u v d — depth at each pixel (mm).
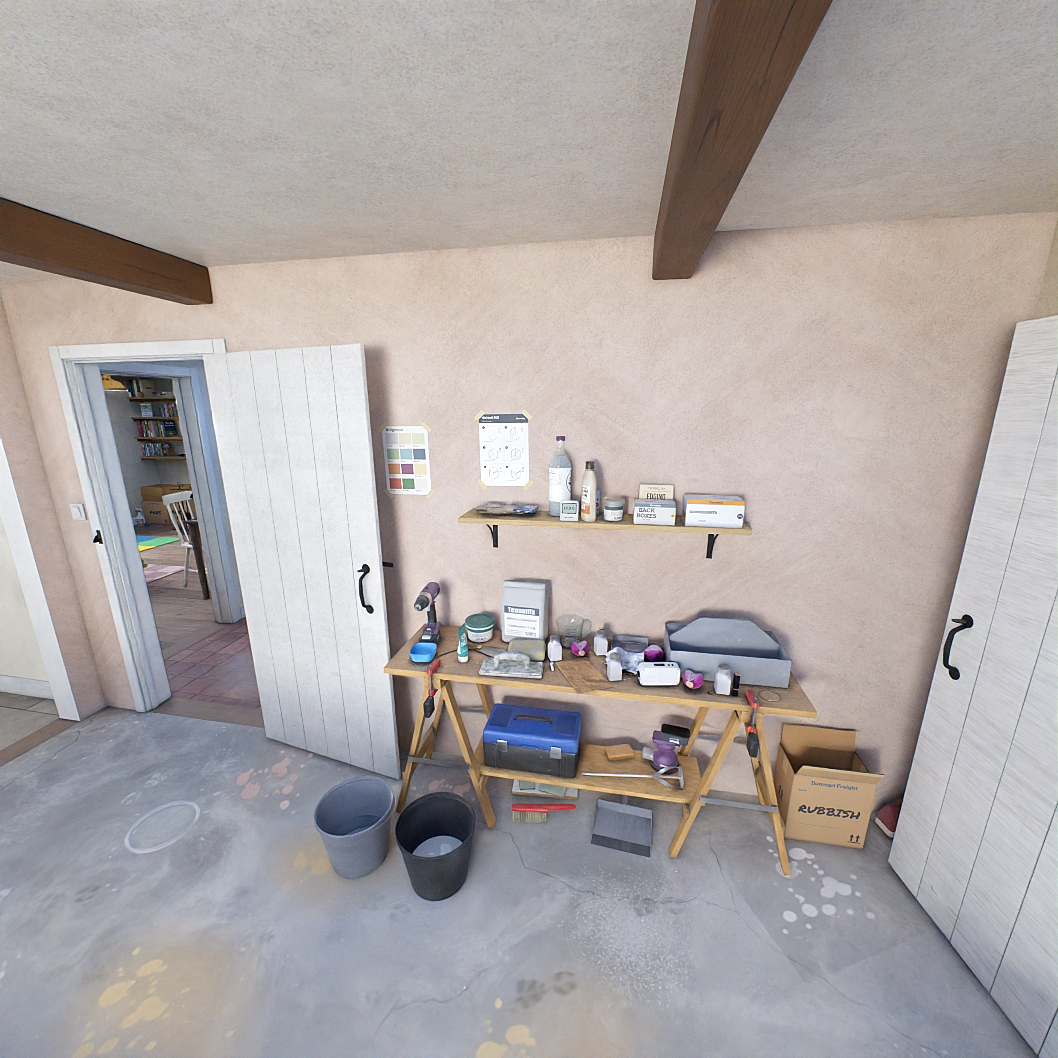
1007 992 1339
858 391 1680
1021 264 1504
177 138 1063
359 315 1947
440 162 1179
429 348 1928
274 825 2003
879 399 1674
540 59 830
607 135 1064
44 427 2393
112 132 1035
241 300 2027
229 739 2531
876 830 1968
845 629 1895
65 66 832
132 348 2168
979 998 1393
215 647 3523
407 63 838
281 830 1979
